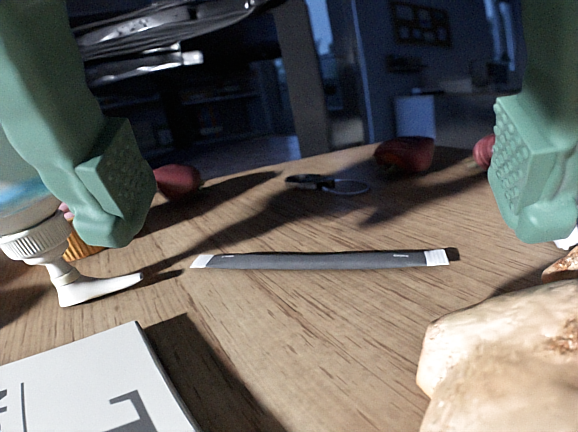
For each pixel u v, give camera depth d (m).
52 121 0.055
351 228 0.180
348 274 0.136
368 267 0.134
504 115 0.062
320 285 0.131
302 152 0.558
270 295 0.128
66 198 0.081
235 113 2.175
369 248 0.155
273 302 0.123
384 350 0.092
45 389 0.074
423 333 0.096
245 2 0.440
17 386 0.074
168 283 0.145
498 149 0.077
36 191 0.088
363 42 2.462
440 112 2.532
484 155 0.234
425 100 2.500
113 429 0.062
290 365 0.091
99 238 0.086
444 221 0.173
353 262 0.135
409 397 0.073
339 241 0.166
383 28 2.520
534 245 0.134
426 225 0.171
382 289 0.122
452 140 2.729
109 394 0.074
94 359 0.088
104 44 0.467
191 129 1.836
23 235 0.104
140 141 1.807
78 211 0.085
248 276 0.144
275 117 2.263
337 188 0.253
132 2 1.566
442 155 0.324
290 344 0.100
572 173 0.059
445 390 0.050
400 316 0.106
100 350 0.092
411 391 0.075
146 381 0.079
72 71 0.053
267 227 0.195
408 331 0.098
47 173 0.071
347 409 0.073
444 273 0.126
